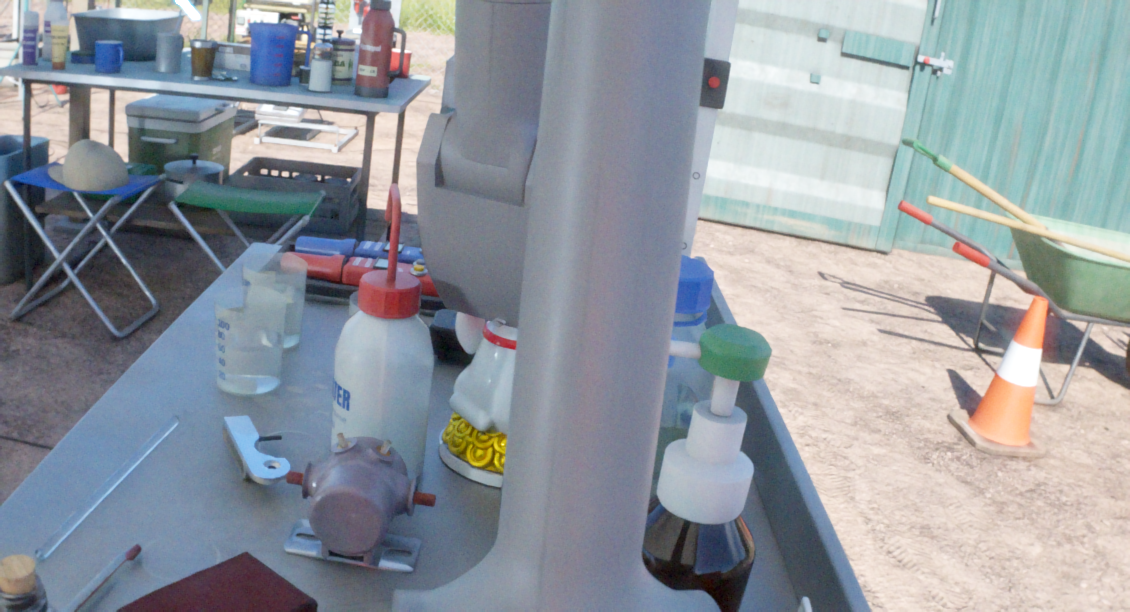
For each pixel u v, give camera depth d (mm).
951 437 2702
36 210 2691
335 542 506
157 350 732
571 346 263
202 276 3063
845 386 2965
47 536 487
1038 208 4812
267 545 522
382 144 5401
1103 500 2423
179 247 3297
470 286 576
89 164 2379
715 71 1232
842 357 3208
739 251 4303
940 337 3575
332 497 496
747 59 4463
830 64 4422
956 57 4504
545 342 267
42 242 2935
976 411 2754
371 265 898
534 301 269
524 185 531
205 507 545
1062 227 3360
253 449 582
